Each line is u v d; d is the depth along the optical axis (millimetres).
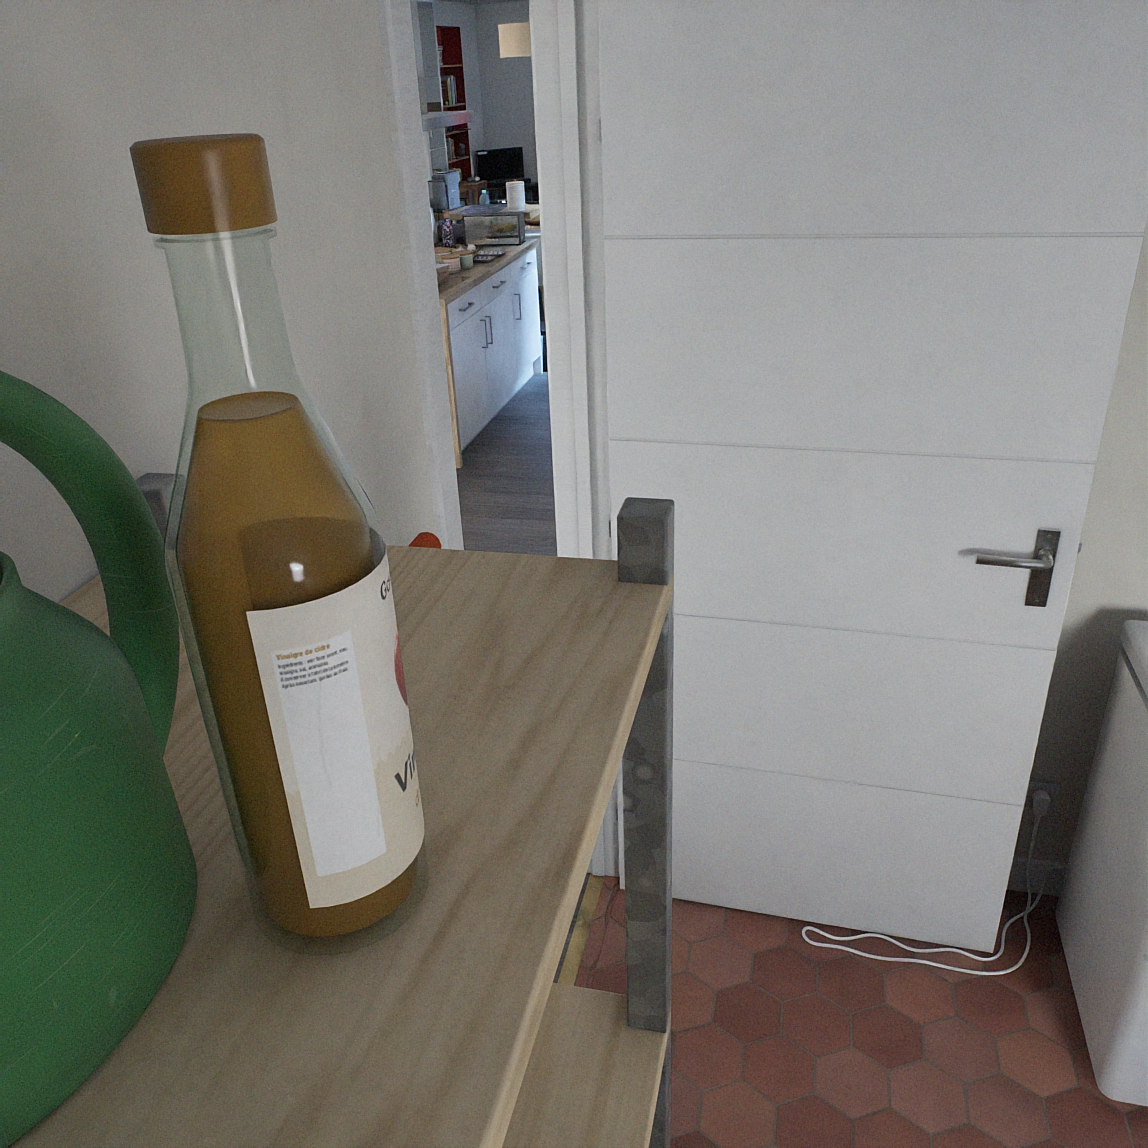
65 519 575
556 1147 646
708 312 1877
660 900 660
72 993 280
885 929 2428
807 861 2400
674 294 1880
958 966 2351
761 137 1719
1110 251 1652
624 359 1963
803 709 2211
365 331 937
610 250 1876
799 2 1615
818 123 1685
